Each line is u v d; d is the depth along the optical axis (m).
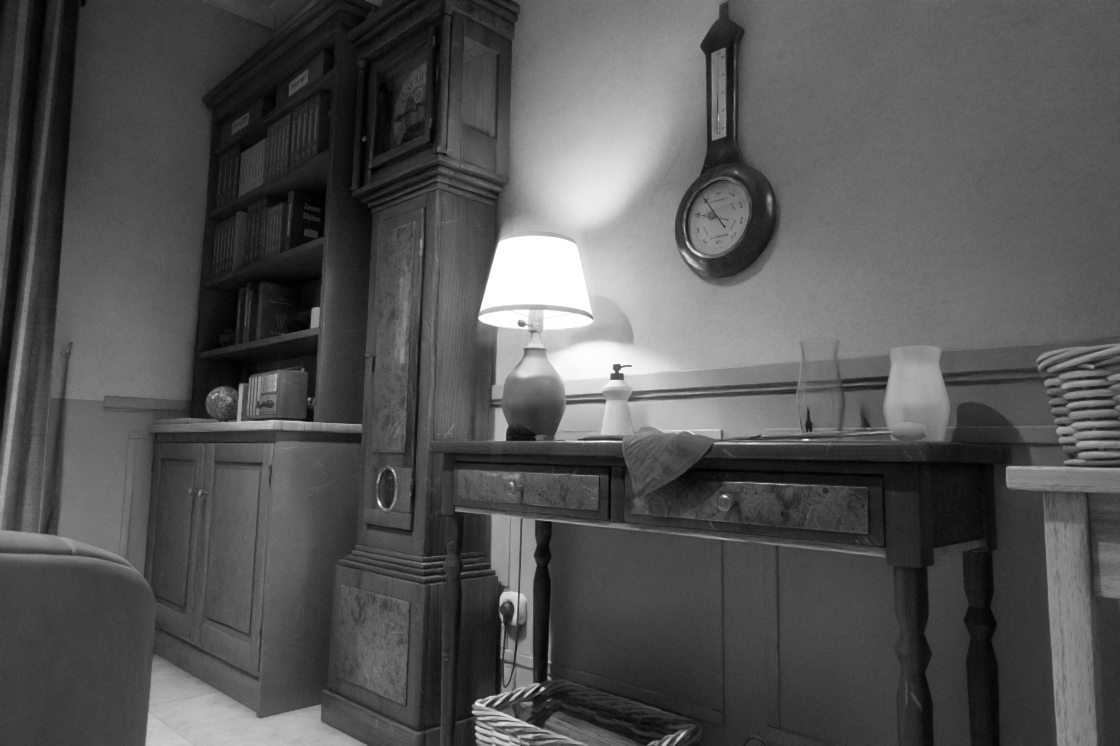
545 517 1.531
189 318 3.260
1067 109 1.267
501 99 2.249
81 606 0.765
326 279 2.464
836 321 1.515
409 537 2.068
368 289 2.571
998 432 1.288
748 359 1.648
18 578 0.701
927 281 1.399
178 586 2.756
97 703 0.784
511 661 2.068
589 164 2.047
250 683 2.313
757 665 1.565
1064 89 1.273
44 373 2.756
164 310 3.192
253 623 2.299
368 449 2.235
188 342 3.251
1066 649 0.817
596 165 2.028
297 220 2.761
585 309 1.790
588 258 2.017
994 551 1.281
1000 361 1.287
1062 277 1.249
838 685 1.444
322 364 2.434
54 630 0.728
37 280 2.670
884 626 1.395
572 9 2.154
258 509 2.367
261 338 2.826
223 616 2.462
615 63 2.015
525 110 2.258
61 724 0.733
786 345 1.587
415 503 2.063
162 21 3.264
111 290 3.057
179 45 3.307
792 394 1.567
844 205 1.527
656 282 1.847
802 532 1.137
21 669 0.693
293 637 2.308
